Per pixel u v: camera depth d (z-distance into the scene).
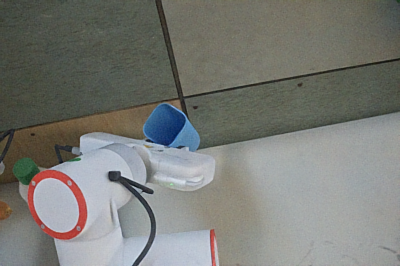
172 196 0.918
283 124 0.952
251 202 0.887
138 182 0.568
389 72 0.864
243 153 0.958
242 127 0.942
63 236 0.482
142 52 0.747
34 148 0.907
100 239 0.493
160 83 0.809
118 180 0.512
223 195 0.904
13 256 0.877
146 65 0.771
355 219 0.834
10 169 0.954
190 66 0.786
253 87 0.849
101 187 0.494
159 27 0.710
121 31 0.706
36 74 0.751
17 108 0.809
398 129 0.941
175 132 0.803
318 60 0.814
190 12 0.695
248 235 0.846
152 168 0.612
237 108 0.891
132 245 0.511
